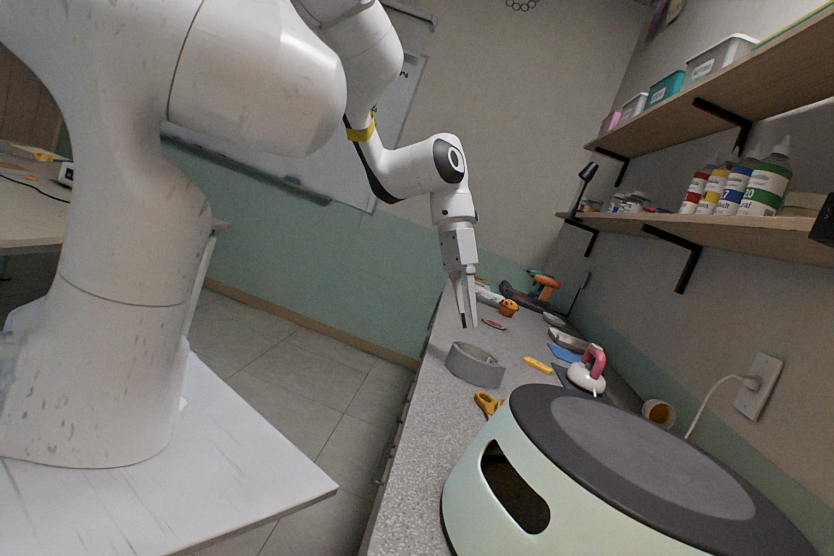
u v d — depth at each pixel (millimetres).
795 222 625
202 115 355
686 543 345
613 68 3107
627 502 371
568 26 3099
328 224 3407
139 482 374
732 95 1121
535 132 3203
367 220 3378
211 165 3430
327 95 372
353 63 731
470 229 959
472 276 952
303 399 2496
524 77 3166
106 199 336
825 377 727
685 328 1229
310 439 2173
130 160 335
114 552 307
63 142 3517
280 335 3198
